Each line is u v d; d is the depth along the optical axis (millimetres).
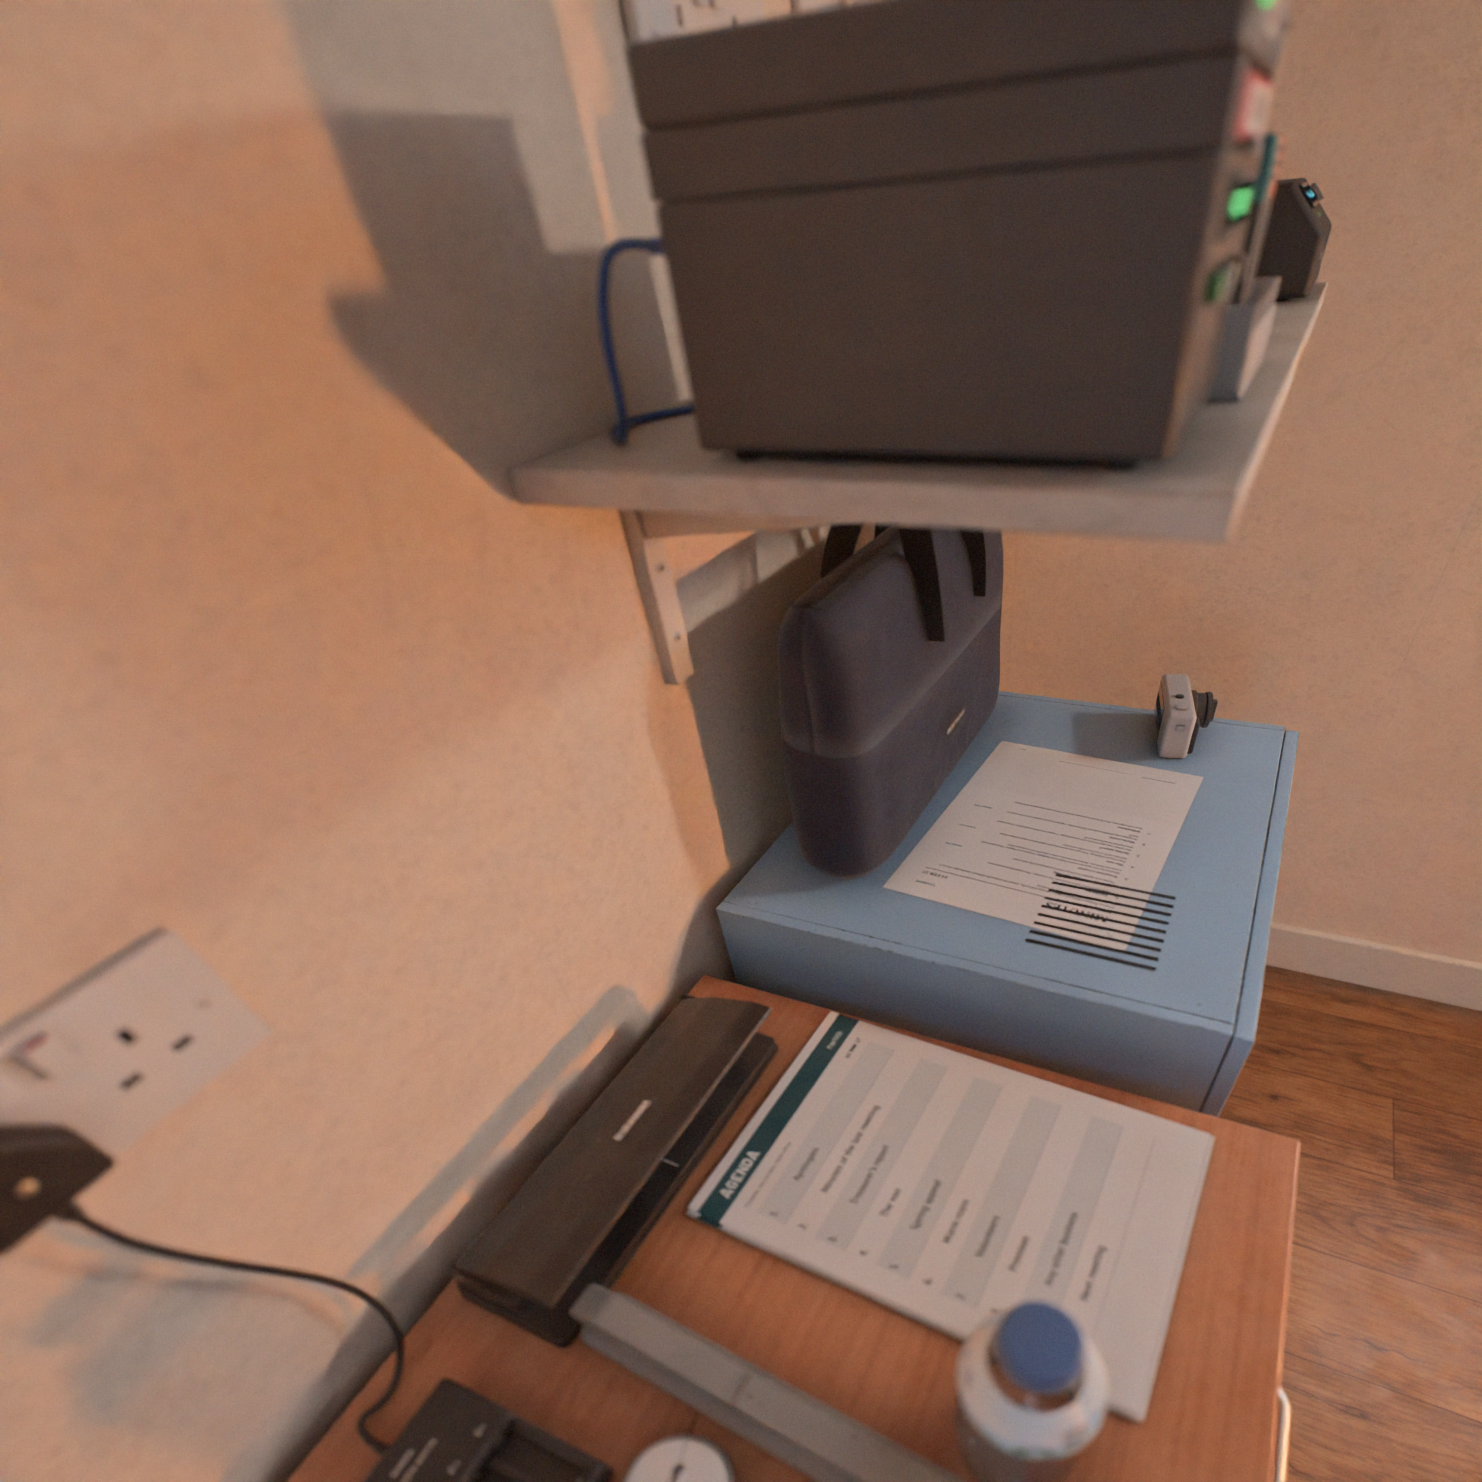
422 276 399
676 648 634
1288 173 893
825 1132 640
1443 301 914
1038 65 287
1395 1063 1449
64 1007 336
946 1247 564
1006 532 1276
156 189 304
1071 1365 334
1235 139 295
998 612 898
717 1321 541
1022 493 364
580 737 582
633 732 633
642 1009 747
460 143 399
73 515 306
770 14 566
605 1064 716
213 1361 449
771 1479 472
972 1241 566
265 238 338
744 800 816
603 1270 558
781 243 355
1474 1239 1208
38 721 313
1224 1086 669
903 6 290
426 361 412
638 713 633
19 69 266
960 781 913
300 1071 451
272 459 361
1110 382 343
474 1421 480
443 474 436
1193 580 1217
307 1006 445
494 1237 542
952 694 836
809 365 384
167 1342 423
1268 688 1283
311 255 354
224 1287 443
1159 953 692
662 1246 583
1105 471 373
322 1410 528
